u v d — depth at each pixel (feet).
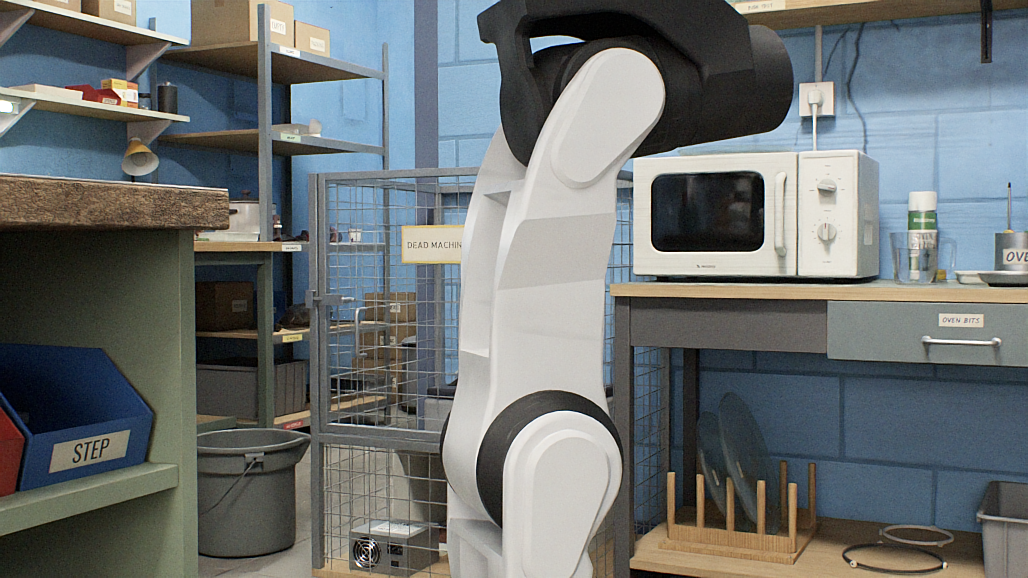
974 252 7.617
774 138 8.200
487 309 3.482
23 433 2.569
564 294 3.245
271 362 13.532
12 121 12.091
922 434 7.800
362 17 19.216
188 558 2.921
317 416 7.736
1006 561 6.303
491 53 9.203
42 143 12.977
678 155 8.526
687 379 8.334
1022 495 7.203
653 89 3.194
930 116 7.720
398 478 8.422
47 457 2.622
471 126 9.307
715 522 7.707
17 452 2.532
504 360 3.182
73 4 12.556
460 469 3.299
